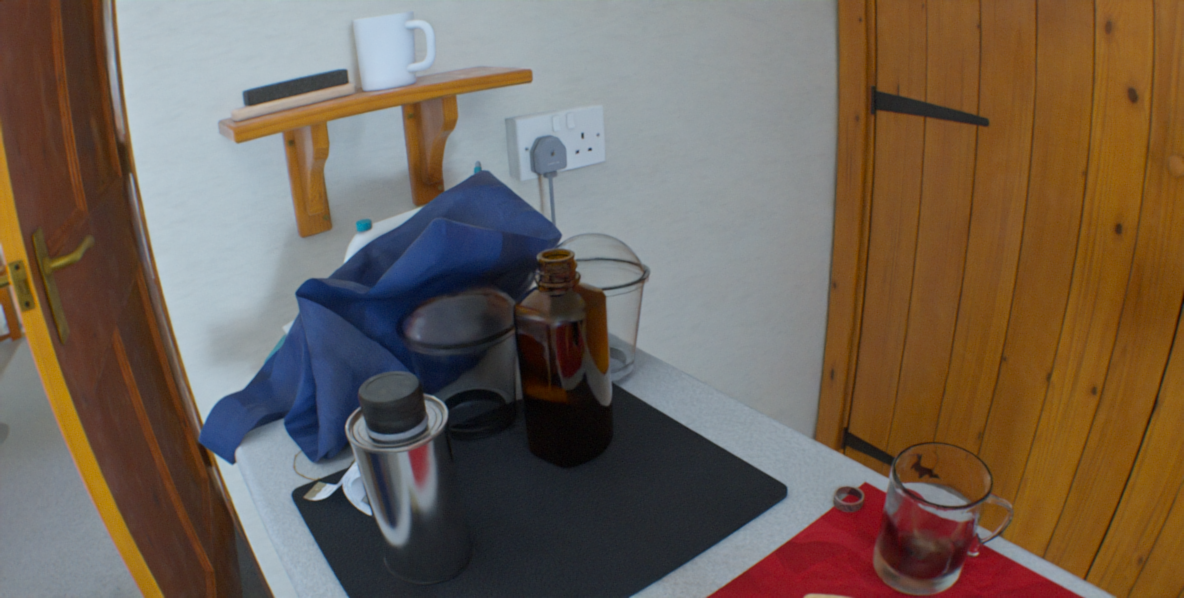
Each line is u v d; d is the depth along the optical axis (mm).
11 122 598
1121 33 854
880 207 1408
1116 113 917
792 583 401
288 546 446
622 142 1104
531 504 481
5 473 1883
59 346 707
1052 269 1118
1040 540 1261
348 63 807
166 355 1434
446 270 524
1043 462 1225
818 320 1595
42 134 750
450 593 405
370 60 739
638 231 1182
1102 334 1058
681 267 1269
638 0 1033
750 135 1273
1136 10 813
